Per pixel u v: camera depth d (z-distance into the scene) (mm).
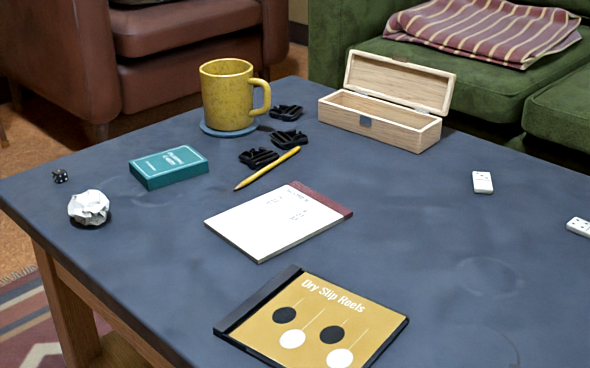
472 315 619
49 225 769
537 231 745
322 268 689
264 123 1024
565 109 1212
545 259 696
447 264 692
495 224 759
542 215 775
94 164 908
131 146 958
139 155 931
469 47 1412
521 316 616
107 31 1647
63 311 936
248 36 2032
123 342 1047
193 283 669
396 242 730
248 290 658
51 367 1166
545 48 1387
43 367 1166
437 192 827
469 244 724
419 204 802
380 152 929
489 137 1379
